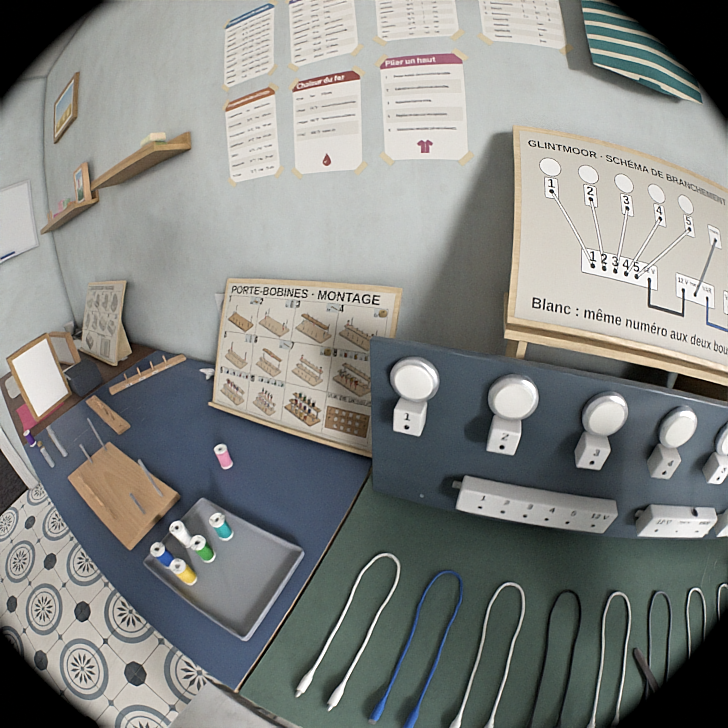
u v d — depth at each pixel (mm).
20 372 605
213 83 510
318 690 244
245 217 671
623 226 307
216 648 281
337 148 516
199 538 393
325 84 451
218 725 194
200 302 874
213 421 710
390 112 446
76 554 947
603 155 305
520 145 355
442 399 384
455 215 502
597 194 318
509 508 388
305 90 469
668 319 287
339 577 393
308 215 612
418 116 433
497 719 180
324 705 225
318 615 340
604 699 145
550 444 349
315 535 457
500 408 342
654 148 275
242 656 277
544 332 366
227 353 736
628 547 342
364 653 290
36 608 605
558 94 314
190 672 638
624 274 313
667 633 180
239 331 720
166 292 925
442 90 391
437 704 217
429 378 363
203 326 920
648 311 300
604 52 203
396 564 407
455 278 560
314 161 546
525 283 369
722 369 236
